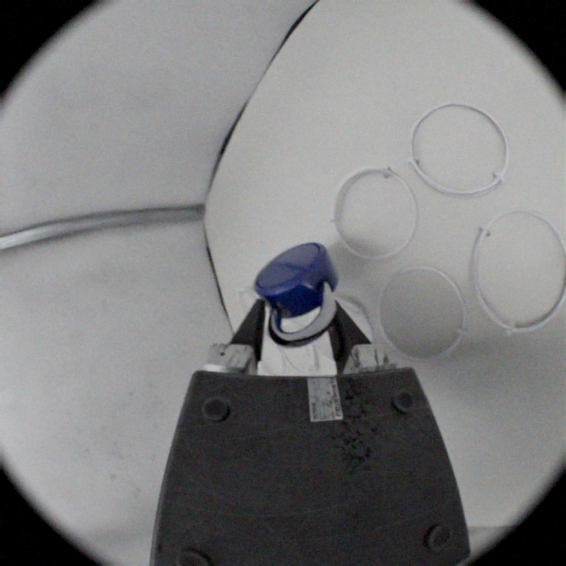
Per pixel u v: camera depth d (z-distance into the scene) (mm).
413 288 123
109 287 314
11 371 114
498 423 64
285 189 214
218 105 242
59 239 262
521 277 62
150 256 391
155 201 372
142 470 205
